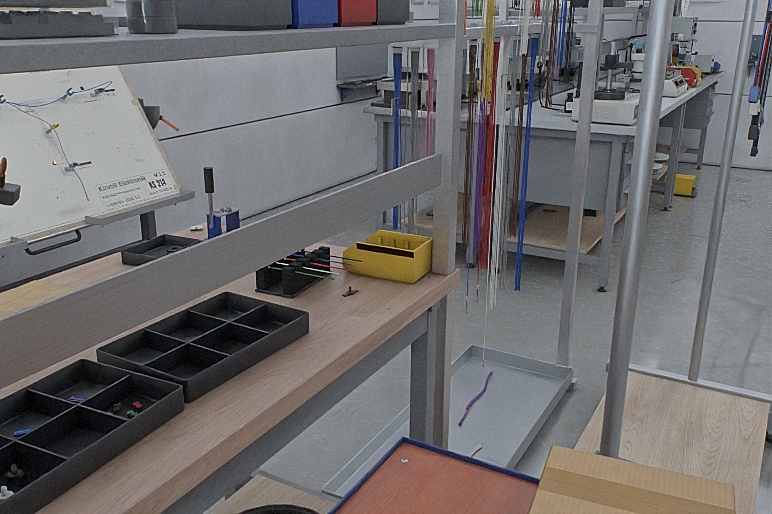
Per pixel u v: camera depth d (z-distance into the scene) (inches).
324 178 237.95
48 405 41.73
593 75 101.15
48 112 125.45
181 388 42.17
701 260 175.35
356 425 105.97
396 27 49.54
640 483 35.97
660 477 36.44
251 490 79.11
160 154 141.30
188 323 53.29
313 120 227.44
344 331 53.18
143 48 31.27
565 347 114.28
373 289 61.01
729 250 182.59
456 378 115.77
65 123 127.29
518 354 127.74
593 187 152.26
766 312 146.07
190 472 38.08
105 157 131.26
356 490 42.26
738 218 209.85
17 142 119.13
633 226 45.55
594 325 139.51
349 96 243.08
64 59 28.11
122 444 38.59
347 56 237.09
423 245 62.54
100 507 34.65
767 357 127.51
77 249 159.11
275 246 43.15
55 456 36.17
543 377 116.30
